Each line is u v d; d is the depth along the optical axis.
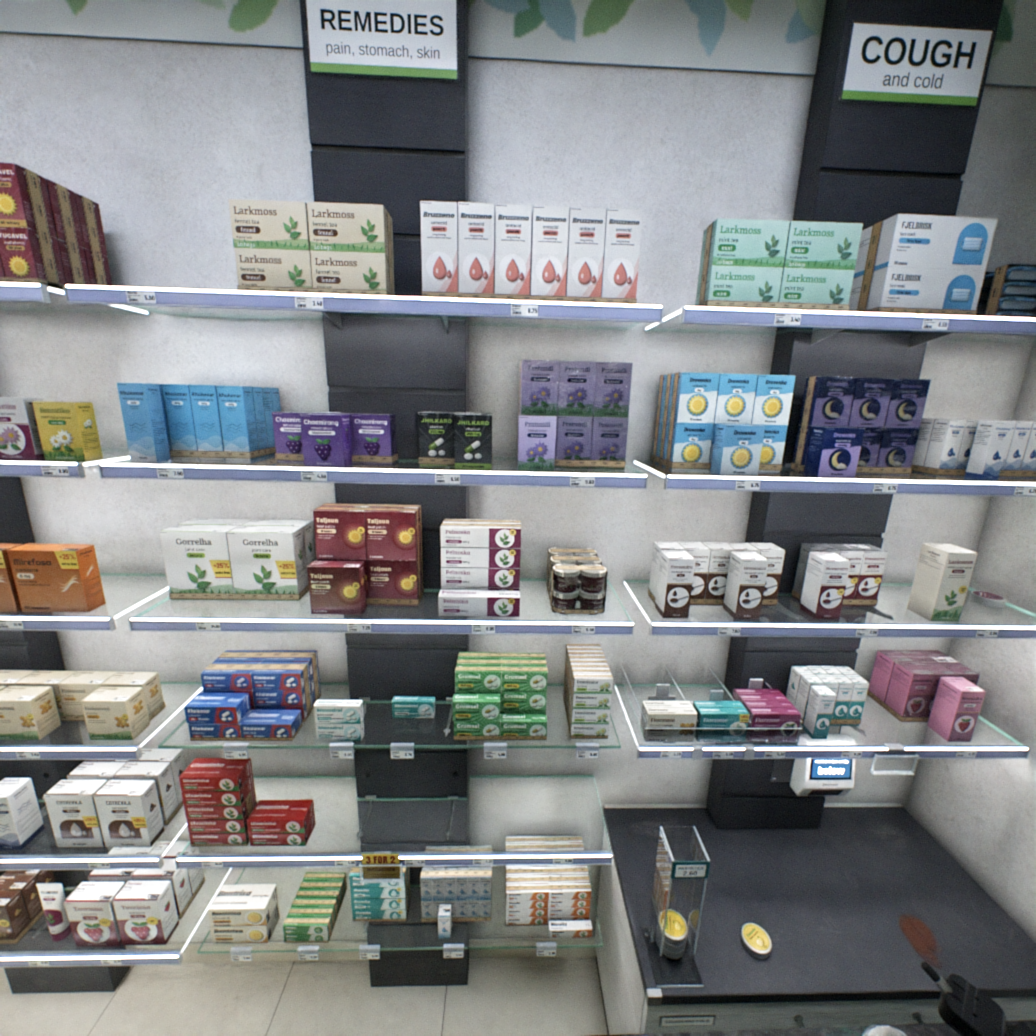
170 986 1.417
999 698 1.161
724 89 0.958
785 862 1.229
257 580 1.016
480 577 1.009
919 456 1.032
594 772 1.357
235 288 1.019
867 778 1.393
